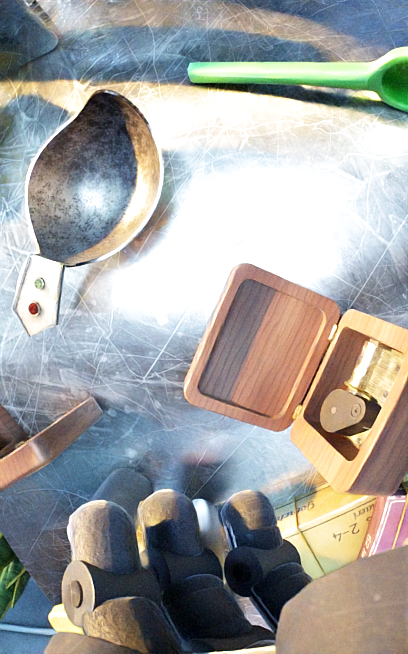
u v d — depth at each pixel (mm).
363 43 228
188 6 240
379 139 237
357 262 248
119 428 279
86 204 261
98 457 284
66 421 225
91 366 277
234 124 248
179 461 276
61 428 216
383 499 208
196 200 257
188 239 260
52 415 285
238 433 269
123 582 66
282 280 232
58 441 205
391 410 176
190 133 253
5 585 549
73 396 281
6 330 283
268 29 236
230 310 238
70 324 276
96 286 271
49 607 658
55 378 282
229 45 241
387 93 219
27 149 267
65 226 254
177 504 94
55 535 298
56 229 249
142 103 254
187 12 241
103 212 262
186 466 276
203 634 66
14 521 303
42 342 280
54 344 279
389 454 183
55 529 298
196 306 264
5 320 282
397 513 201
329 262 251
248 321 240
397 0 216
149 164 241
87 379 278
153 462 279
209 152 253
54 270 211
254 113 246
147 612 60
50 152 234
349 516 225
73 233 254
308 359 244
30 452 191
